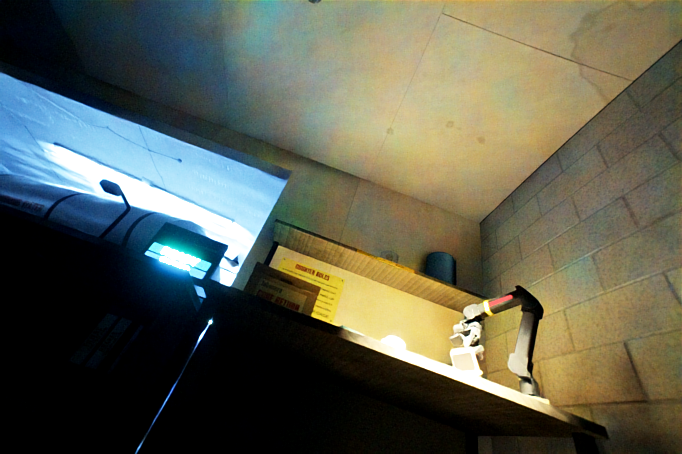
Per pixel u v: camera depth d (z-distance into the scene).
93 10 1.981
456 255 2.194
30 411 0.813
